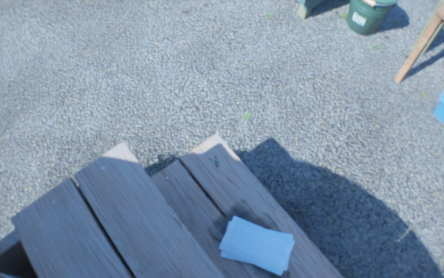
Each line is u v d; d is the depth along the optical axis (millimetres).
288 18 1590
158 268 600
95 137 1289
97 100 1369
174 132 1299
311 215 1151
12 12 1659
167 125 1313
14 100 1376
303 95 1379
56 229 629
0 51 1520
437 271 1043
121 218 643
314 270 831
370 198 1176
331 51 1495
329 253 1089
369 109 1352
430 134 1299
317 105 1357
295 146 1273
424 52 1496
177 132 1299
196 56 1473
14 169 1223
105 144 1275
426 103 1371
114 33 1546
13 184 1194
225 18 1585
